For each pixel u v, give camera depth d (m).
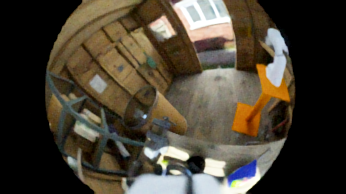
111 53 0.952
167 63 2.143
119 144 0.518
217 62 1.831
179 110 1.534
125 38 1.059
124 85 1.213
